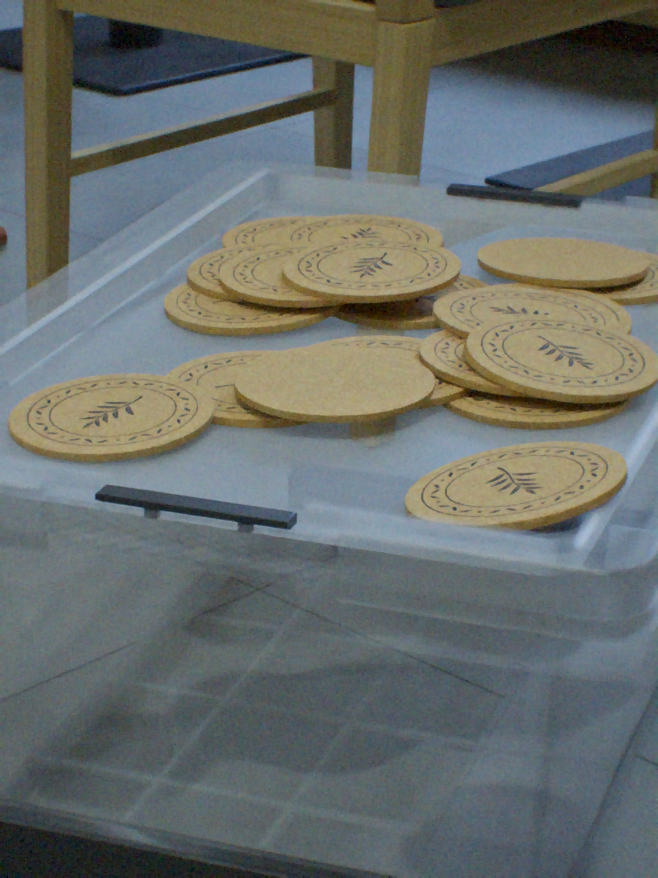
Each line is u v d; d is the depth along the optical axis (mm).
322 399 1038
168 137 1908
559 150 2483
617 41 2984
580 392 1045
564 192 1751
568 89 2761
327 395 1043
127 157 1877
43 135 1786
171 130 1914
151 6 1672
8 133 2547
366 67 2874
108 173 2386
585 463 948
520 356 1076
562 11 1655
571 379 1057
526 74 2839
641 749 1248
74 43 2951
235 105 2677
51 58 1759
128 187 2335
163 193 2314
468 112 2648
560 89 2761
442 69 2865
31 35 1754
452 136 2540
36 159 1801
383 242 1232
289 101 2019
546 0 1633
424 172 2394
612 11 1709
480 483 952
